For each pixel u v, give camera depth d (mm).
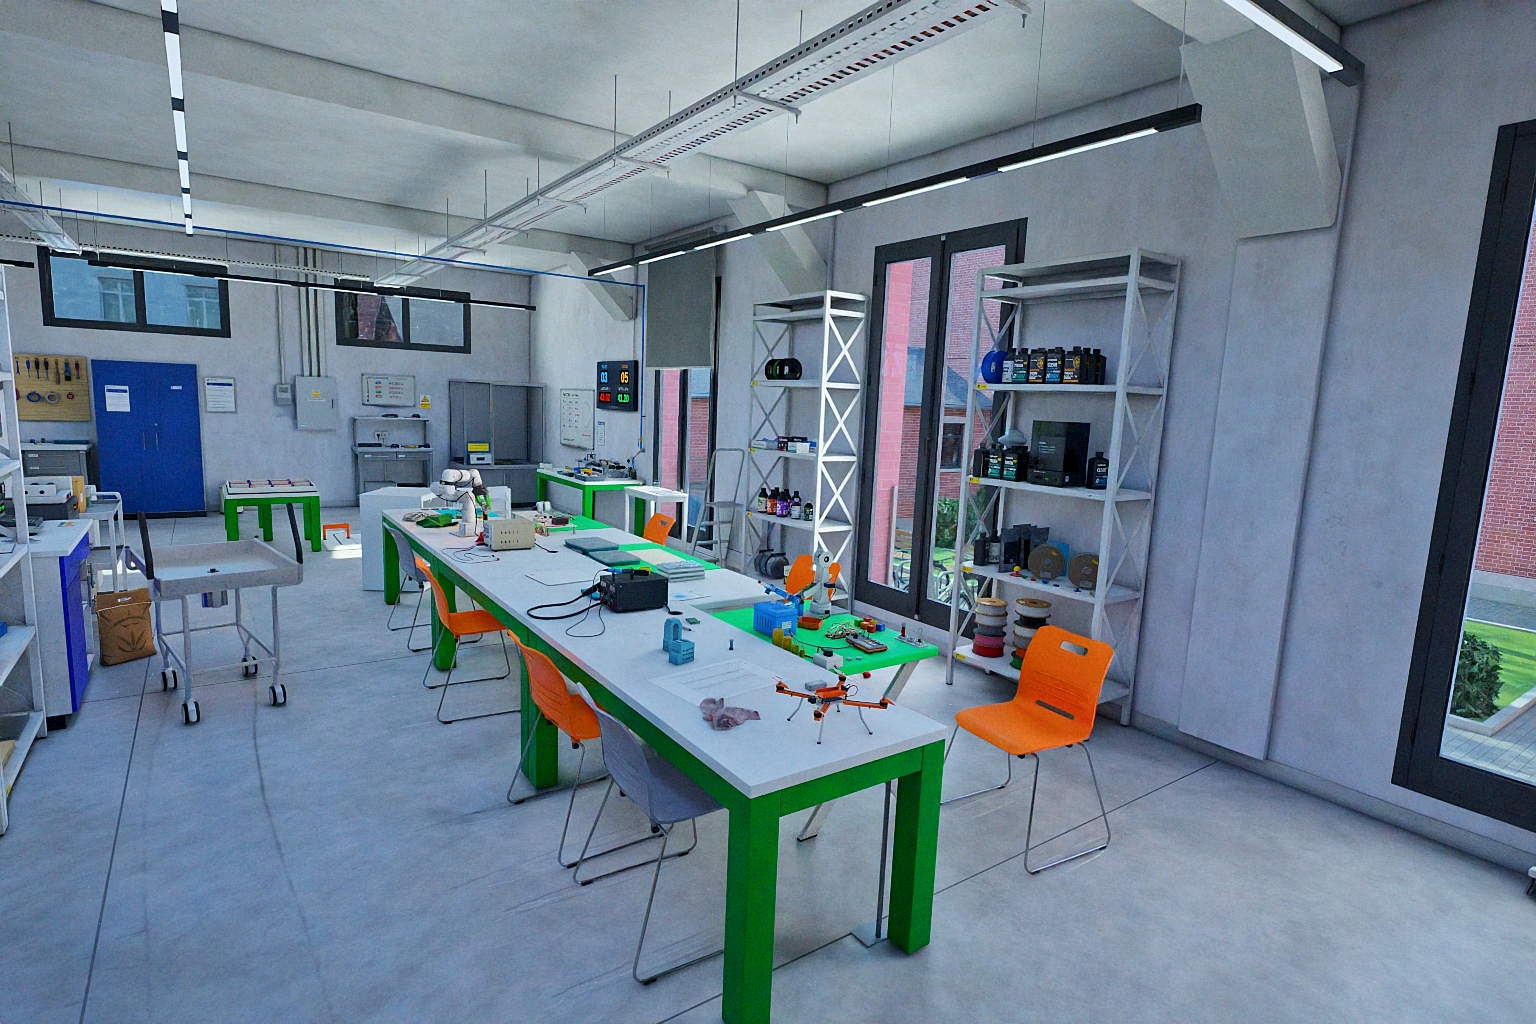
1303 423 3677
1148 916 2791
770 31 3788
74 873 2777
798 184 6244
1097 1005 2360
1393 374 3430
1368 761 3575
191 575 4206
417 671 4879
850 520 6278
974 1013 2309
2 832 2974
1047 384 4337
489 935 2552
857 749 2285
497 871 2892
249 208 7194
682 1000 2311
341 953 2443
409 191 7218
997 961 2531
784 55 3175
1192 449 4145
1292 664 3809
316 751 3769
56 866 2812
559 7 3639
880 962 2504
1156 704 4373
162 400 9489
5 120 5645
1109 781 3805
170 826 3091
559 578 4192
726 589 4215
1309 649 3746
